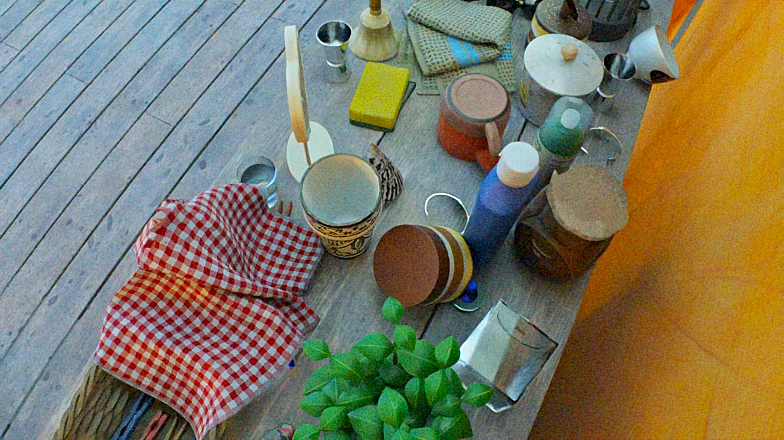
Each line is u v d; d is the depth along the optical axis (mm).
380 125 703
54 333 1455
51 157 1725
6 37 2001
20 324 1464
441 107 657
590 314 954
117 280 1533
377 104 695
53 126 1783
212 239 521
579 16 717
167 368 507
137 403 539
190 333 520
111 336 502
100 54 1933
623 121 729
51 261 1556
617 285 870
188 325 527
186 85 1859
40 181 1682
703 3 1070
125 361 503
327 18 2005
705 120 761
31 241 1585
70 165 1711
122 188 1672
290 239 637
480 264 612
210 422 474
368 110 691
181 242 487
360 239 572
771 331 359
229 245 542
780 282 376
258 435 544
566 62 643
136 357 505
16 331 1453
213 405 485
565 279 587
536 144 574
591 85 637
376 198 565
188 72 1886
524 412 557
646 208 890
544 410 937
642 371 586
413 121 722
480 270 630
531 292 618
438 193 674
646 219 861
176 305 531
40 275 1535
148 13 2028
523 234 587
